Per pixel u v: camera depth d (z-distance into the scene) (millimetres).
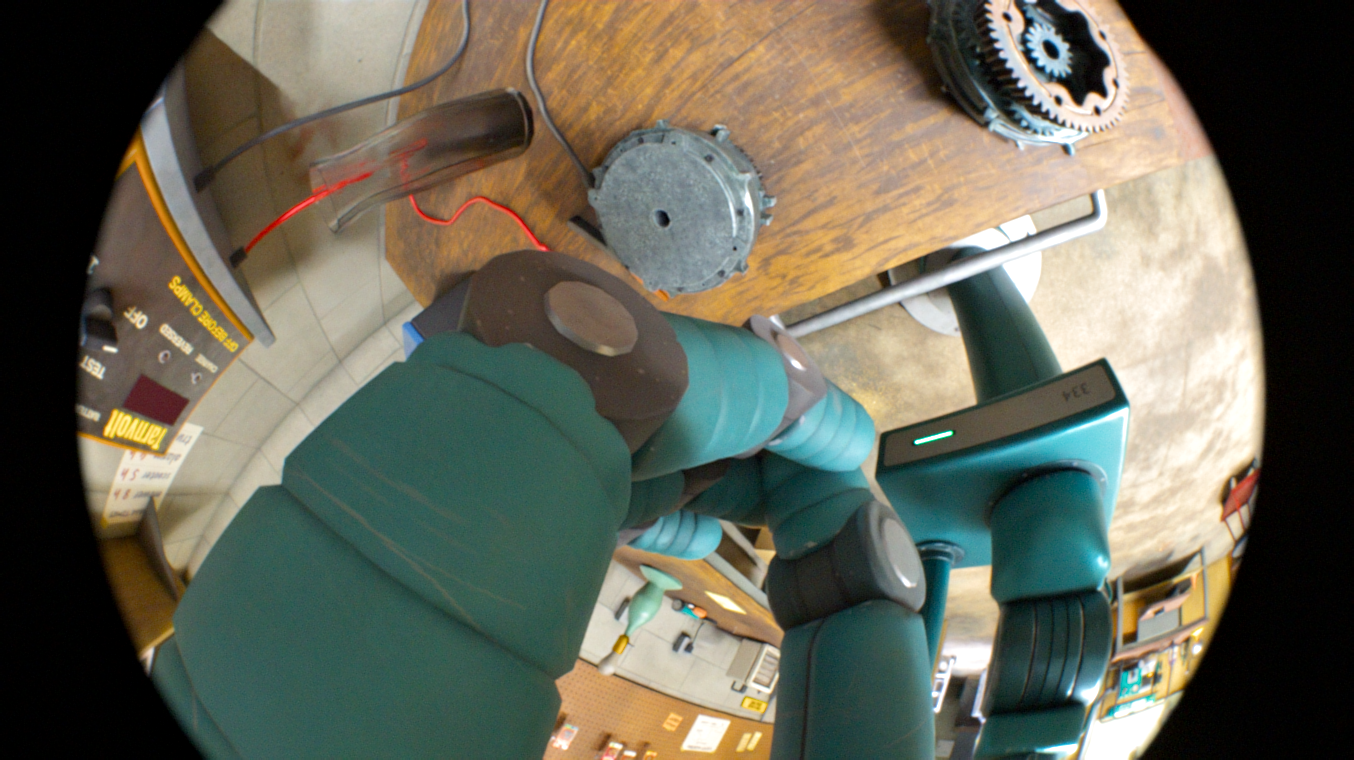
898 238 202
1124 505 650
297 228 308
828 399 51
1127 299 400
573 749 891
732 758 1323
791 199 224
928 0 71
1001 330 397
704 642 1463
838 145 180
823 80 153
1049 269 568
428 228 461
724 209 170
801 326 348
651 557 952
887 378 1126
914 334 966
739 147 213
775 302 291
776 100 177
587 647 1114
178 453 193
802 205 223
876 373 1138
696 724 1265
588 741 941
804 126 182
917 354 1003
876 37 114
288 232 293
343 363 809
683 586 1057
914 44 105
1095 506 157
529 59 206
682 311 349
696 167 160
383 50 188
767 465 66
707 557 869
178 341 84
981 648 2267
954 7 56
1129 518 638
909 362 1038
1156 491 470
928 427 345
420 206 431
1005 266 571
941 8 69
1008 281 466
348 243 468
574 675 1022
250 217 196
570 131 257
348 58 156
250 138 115
